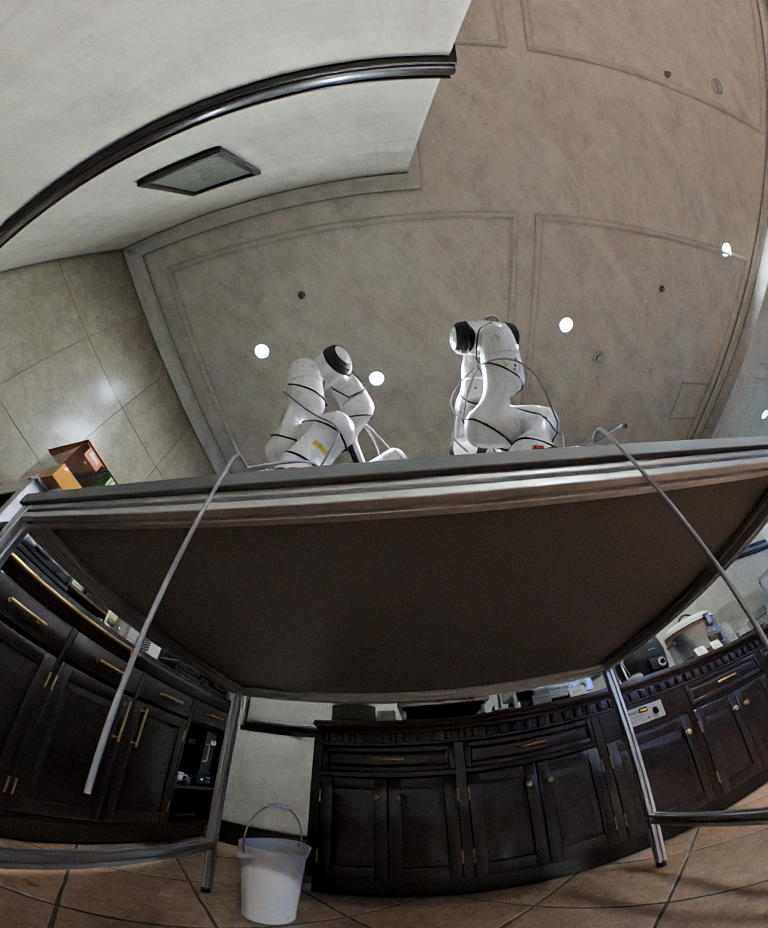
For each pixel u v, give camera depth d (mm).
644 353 2410
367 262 2073
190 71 325
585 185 1584
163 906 344
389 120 805
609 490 373
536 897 503
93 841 539
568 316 2271
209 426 2964
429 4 235
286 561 523
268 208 1766
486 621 689
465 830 821
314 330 2406
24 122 210
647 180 1450
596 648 928
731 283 1812
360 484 400
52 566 828
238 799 1321
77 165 481
